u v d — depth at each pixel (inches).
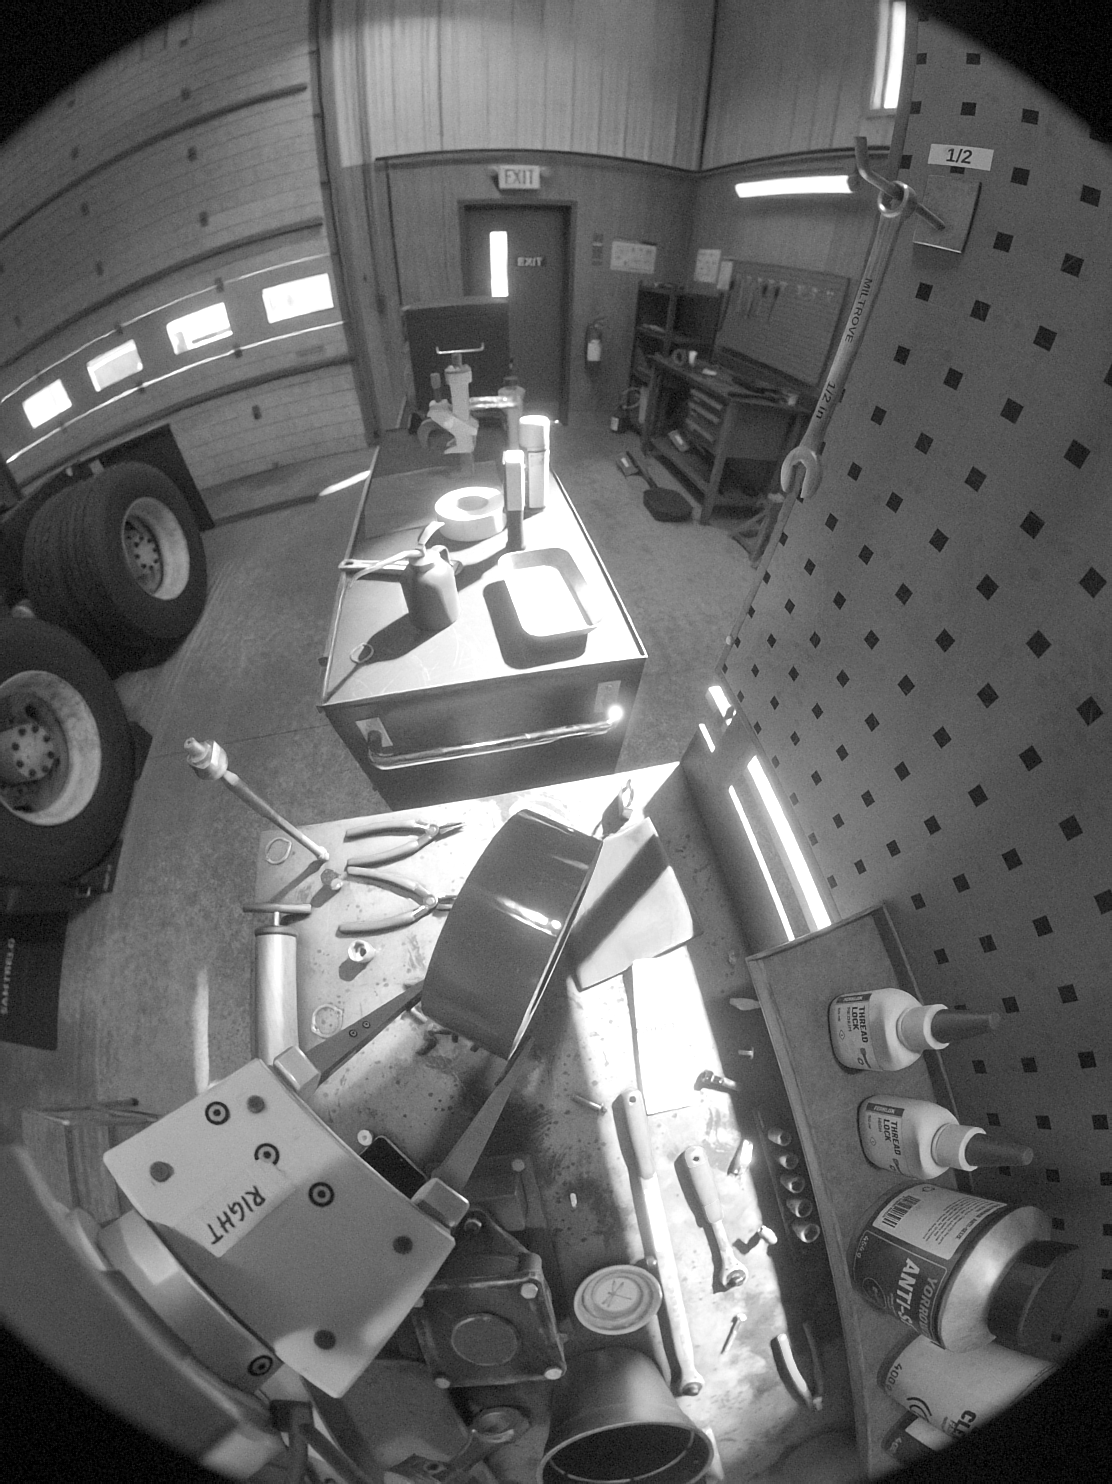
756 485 115.66
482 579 31.11
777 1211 12.19
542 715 29.41
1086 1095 3.18
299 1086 4.57
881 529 8.05
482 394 53.92
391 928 19.92
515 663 26.26
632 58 41.29
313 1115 4.40
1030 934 5.32
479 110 55.62
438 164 68.99
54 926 44.01
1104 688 3.91
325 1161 3.67
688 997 18.40
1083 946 4.15
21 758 38.14
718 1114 15.21
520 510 30.17
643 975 18.66
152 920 48.30
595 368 133.26
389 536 34.84
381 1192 3.64
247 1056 40.32
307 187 63.27
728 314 97.69
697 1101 15.62
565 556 30.94
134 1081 34.85
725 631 85.22
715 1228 11.78
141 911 48.75
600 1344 8.71
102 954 43.85
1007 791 6.00
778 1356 7.18
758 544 99.42
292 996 16.64
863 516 8.46
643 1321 9.04
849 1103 7.22
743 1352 7.70
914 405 6.08
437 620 27.12
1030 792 5.49
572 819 23.65
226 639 81.89
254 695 72.94
